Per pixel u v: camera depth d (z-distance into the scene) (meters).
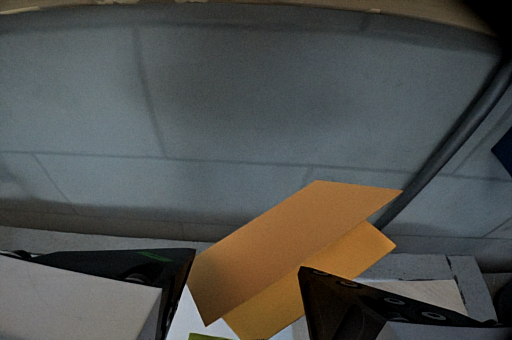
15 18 0.242
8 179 0.484
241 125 0.345
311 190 0.147
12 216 0.611
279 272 0.098
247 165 0.406
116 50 0.272
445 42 0.233
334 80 0.283
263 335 0.125
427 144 0.343
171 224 0.578
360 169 0.395
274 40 0.254
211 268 0.125
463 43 0.230
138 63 0.284
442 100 0.287
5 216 0.614
